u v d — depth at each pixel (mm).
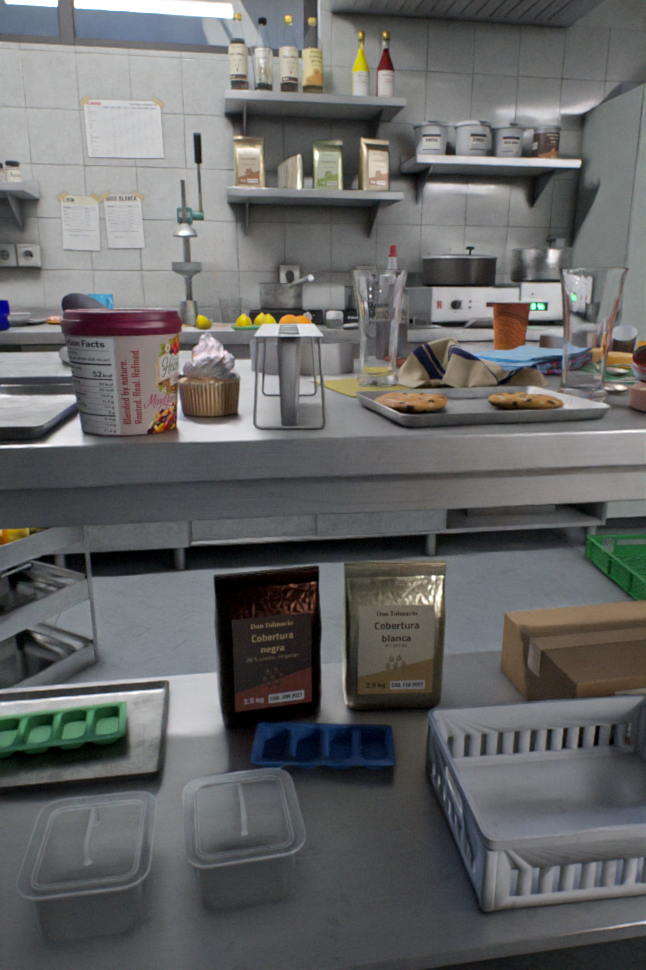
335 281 3158
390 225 3133
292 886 971
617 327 1429
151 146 2895
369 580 1375
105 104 2829
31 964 883
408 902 974
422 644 1380
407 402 792
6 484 632
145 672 1993
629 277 2881
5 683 1932
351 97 2730
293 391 705
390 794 1183
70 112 2821
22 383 972
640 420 763
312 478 720
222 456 657
